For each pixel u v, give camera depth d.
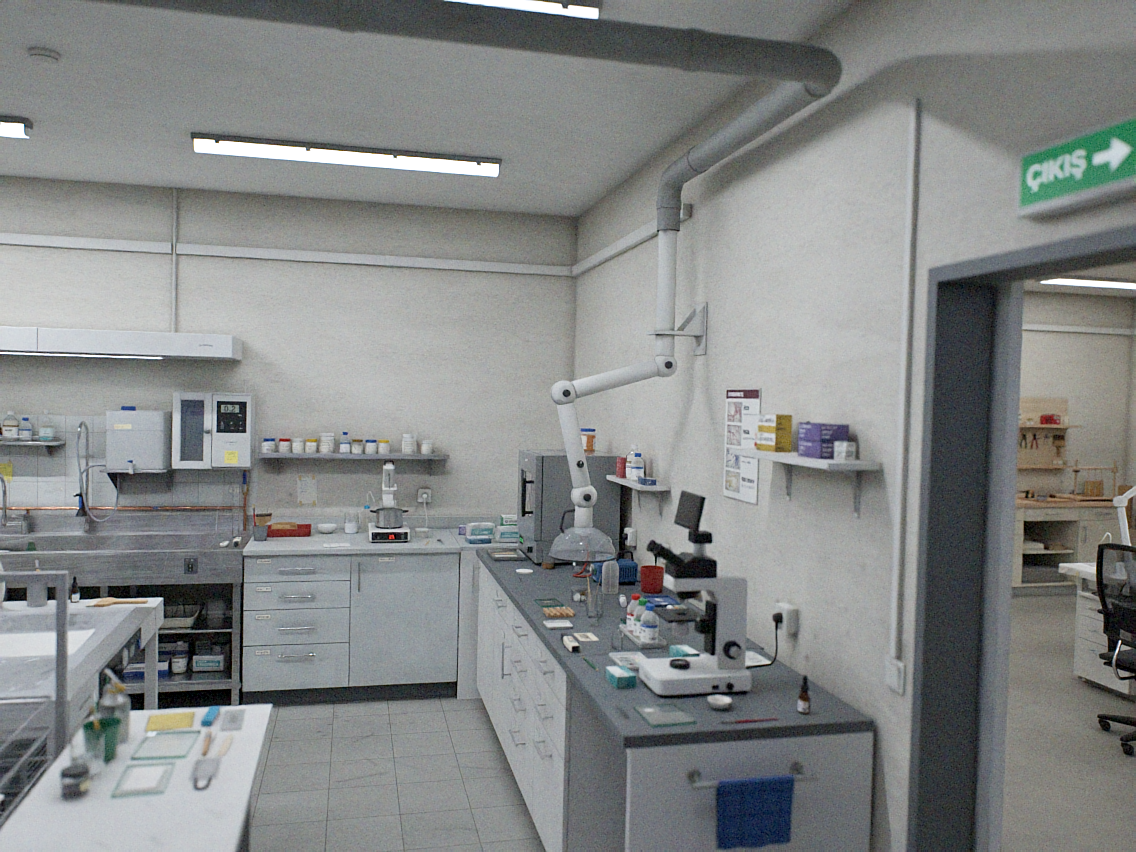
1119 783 4.250
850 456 2.520
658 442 4.327
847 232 2.696
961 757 2.333
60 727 2.433
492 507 5.925
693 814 2.373
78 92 3.691
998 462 2.308
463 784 4.060
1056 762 4.485
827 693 2.705
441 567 5.151
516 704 3.908
